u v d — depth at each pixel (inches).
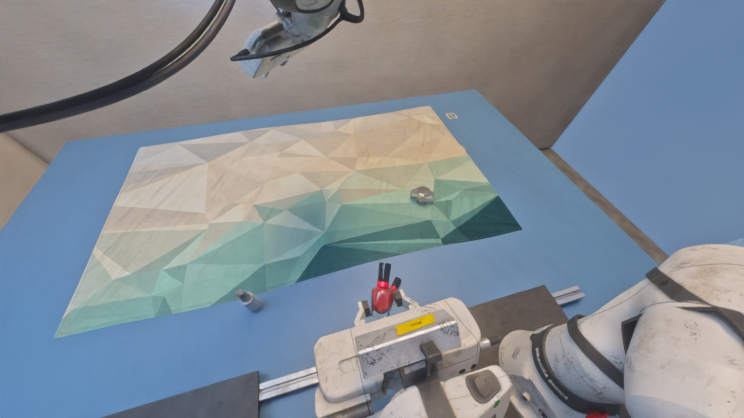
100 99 6.80
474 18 46.36
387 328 8.66
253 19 38.04
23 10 31.40
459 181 34.90
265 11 37.67
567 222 30.98
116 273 25.79
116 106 42.35
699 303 9.41
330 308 24.12
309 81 47.49
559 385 15.20
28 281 25.13
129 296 24.39
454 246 28.58
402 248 28.25
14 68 35.36
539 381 16.64
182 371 20.79
